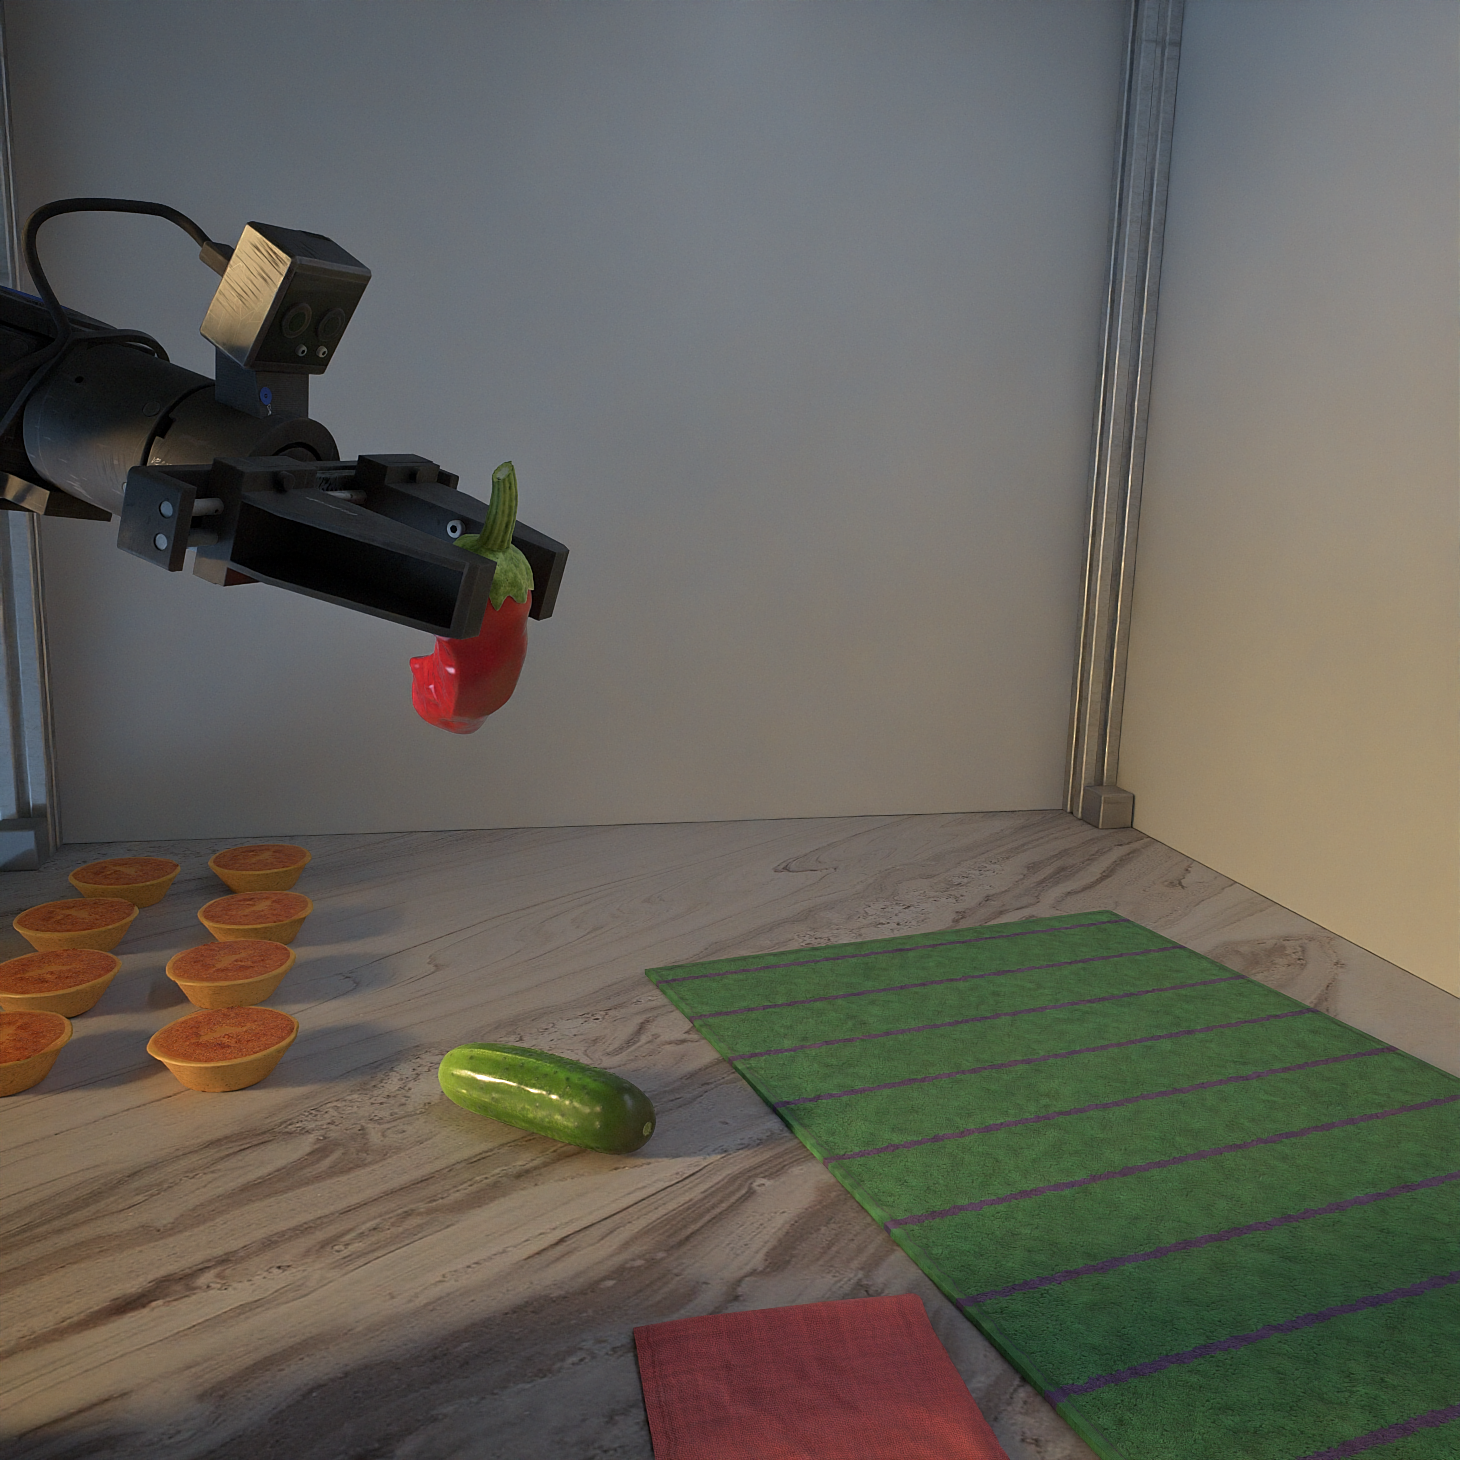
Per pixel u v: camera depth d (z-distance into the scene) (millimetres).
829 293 1279
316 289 445
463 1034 847
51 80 1098
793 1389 526
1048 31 1278
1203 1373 544
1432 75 962
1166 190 1294
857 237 1275
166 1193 659
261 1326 562
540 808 1312
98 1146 700
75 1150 696
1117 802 1368
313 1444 496
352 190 1166
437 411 1218
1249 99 1169
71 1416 507
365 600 422
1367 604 1037
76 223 1122
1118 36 1294
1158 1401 527
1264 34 1147
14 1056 743
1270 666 1155
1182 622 1285
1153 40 1262
